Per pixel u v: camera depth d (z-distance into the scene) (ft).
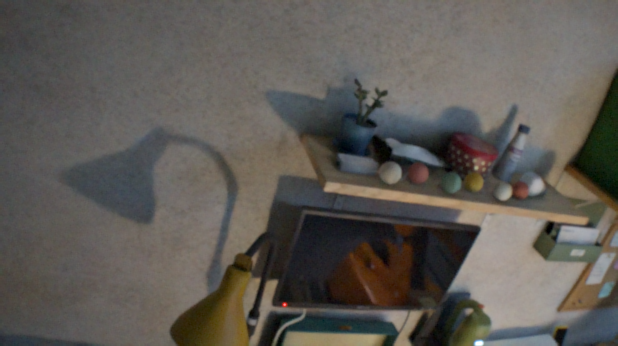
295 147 3.326
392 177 2.808
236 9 2.748
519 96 3.518
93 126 2.912
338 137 3.243
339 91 3.177
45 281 3.447
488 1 3.050
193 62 2.858
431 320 4.483
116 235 3.374
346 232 3.392
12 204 3.044
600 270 5.059
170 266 3.628
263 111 3.134
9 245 3.205
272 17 2.822
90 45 2.645
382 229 3.454
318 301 3.704
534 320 5.293
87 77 2.741
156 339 4.024
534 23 3.209
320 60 3.034
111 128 2.950
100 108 2.864
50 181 3.031
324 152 3.050
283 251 3.790
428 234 3.589
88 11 2.538
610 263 5.064
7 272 3.323
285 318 4.065
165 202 3.324
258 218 3.570
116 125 2.948
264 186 3.436
